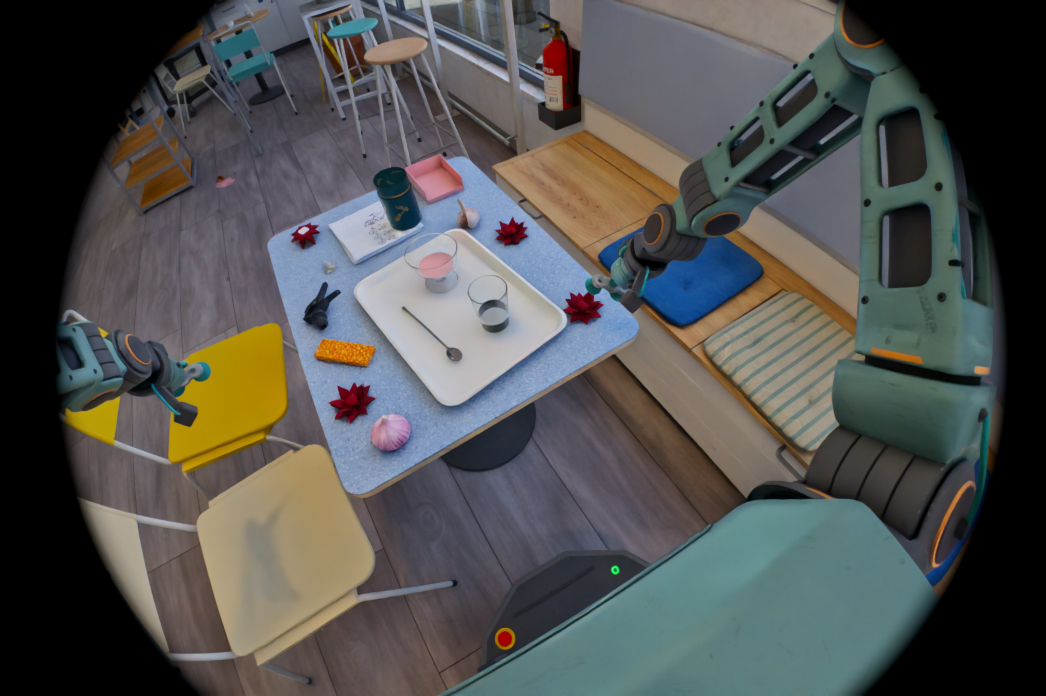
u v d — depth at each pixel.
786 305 1.091
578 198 1.491
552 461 1.410
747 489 1.188
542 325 0.797
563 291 0.846
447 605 1.184
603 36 1.353
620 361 1.614
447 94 2.779
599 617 0.207
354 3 2.733
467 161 1.156
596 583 0.966
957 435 0.209
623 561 0.989
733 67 1.021
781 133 0.346
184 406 0.492
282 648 0.760
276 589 0.814
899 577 0.175
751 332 1.051
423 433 0.692
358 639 1.141
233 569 0.840
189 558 1.294
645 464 1.378
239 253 2.229
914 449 0.239
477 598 1.190
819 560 0.186
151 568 1.272
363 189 2.455
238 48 2.697
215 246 2.299
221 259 2.218
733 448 1.154
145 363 0.437
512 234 0.917
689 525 1.256
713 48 1.040
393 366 0.775
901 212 0.251
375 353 0.796
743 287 1.168
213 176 2.821
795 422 0.909
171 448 1.025
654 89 1.289
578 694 0.171
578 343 0.769
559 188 1.534
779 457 0.913
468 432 0.686
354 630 1.156
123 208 2.800
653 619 0.192
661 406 1.492
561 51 1.549
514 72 1.871
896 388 0.239
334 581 0.820
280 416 1.060
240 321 1.919
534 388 0.723
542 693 0.178
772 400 0.945
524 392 0.720
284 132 3.084
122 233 2.573
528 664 0.196
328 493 0.930
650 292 1.166
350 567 0.834
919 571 0.175
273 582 0.822
